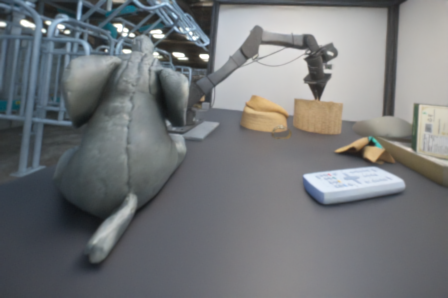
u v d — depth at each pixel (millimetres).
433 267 174
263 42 637
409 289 153
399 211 255
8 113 1789
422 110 436
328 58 687
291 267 164
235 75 1121
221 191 270
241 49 613
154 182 217
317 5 1066
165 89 258
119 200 188
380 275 163
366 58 1033
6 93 2617
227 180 302
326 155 453
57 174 232
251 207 240
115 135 204
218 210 229
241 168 348
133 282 142
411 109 861
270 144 505
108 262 156
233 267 160
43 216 199
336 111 679
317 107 680
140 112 232
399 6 987
